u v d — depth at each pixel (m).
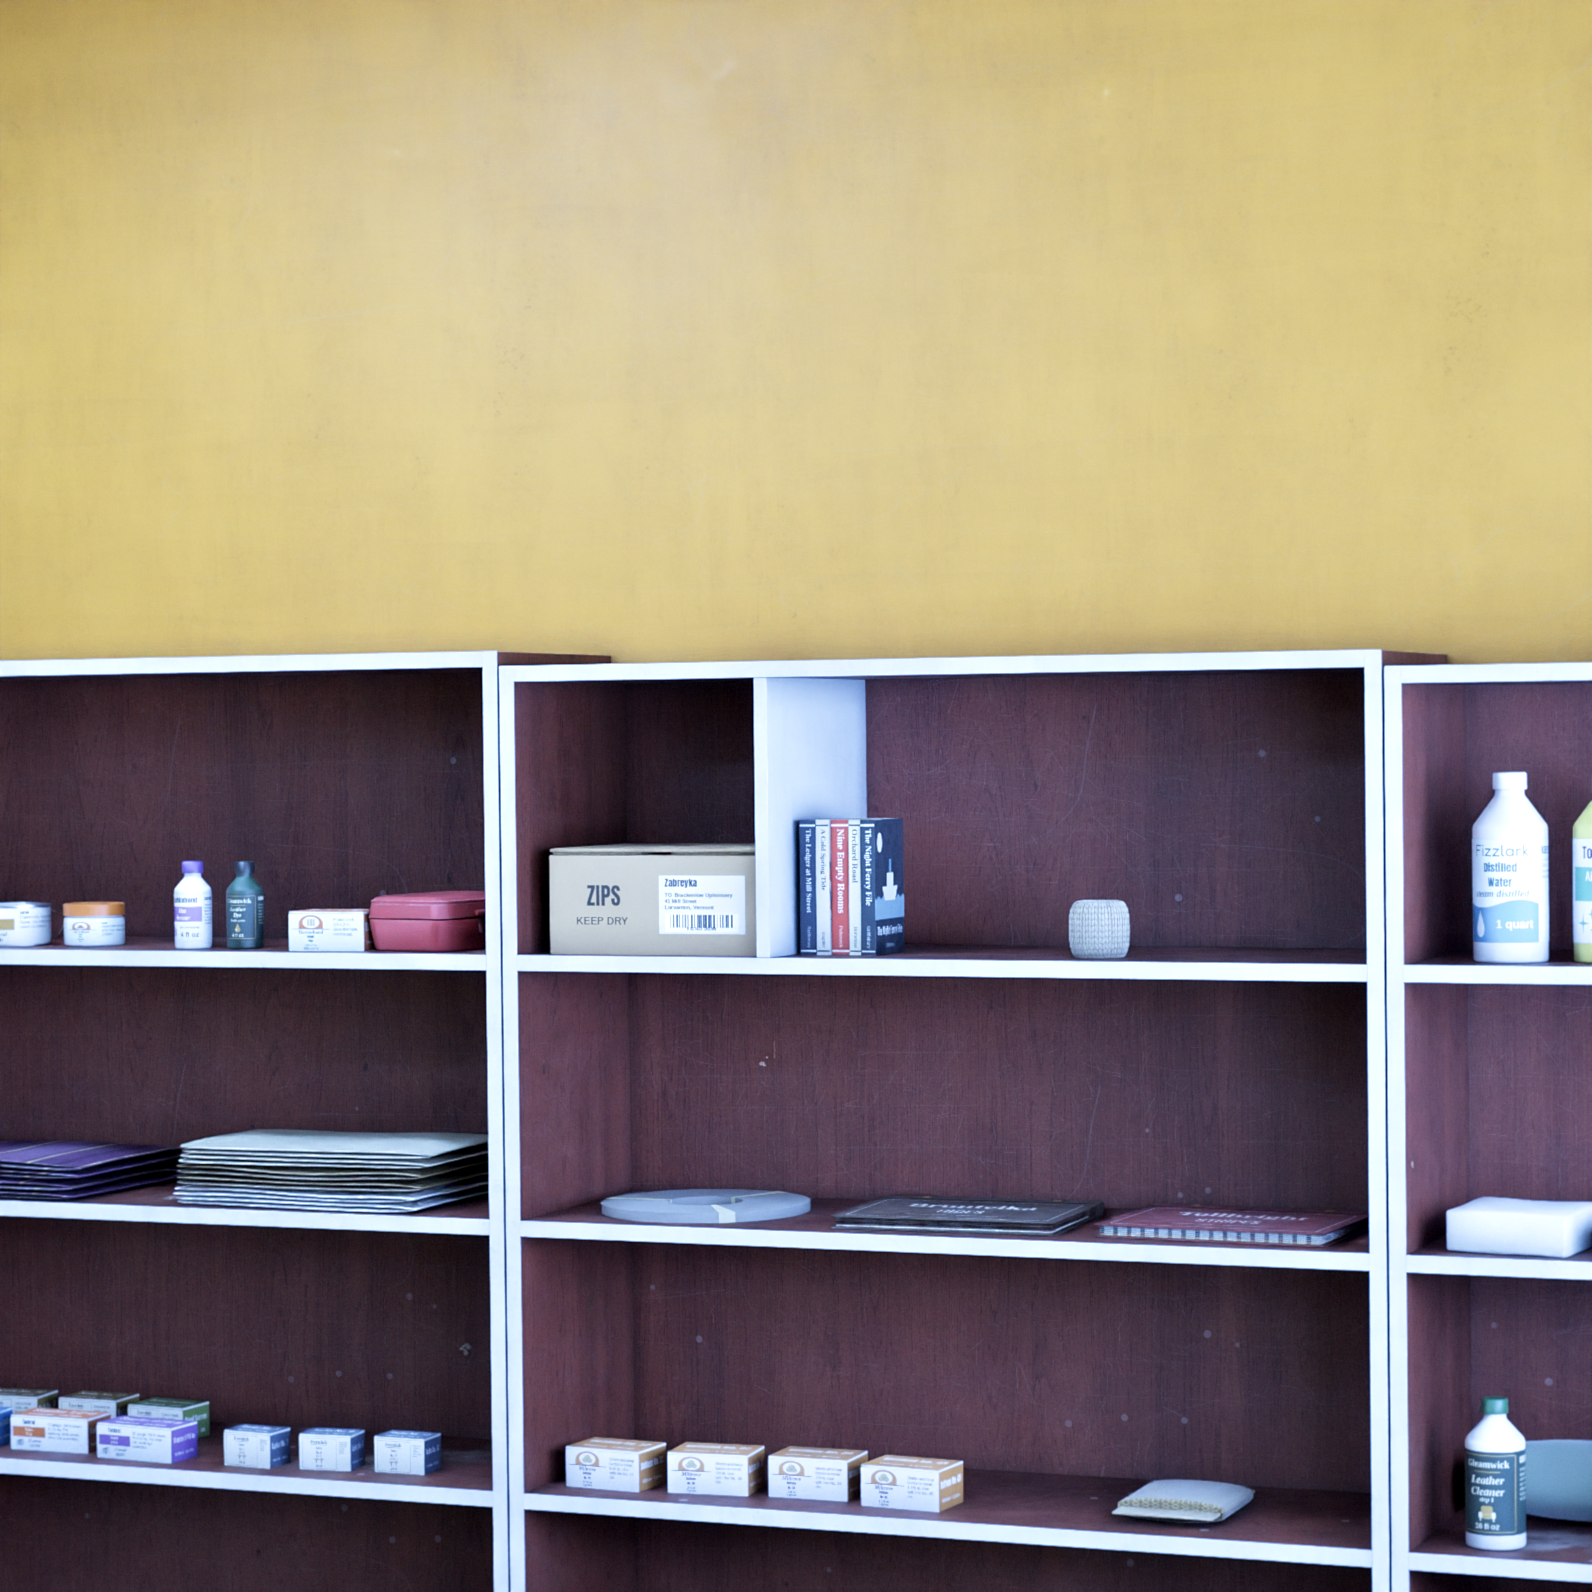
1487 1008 5.124
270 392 5.781
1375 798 4.809
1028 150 5.343
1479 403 5.123
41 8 5.912
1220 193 5.245
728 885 5.173
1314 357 5.203
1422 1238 4.890
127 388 5.871
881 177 5.422
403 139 5.692
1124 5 5.289
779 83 5.475
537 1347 5.298
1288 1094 5.225
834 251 5.450
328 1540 5.772
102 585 5.894
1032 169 5.341
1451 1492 5.035
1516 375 5.104
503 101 5.632
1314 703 5.201
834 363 5.453
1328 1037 5.203
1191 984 5.271
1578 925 4.803
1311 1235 4.893
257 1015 5.798
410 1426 5.719
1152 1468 5.305
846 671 5.061
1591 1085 5.076
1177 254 5.269
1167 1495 5.040
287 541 5.776
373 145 5.711
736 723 5.507
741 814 5.507
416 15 5.681
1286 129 5.210
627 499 5.573
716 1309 5.536
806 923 5.177
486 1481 5.345
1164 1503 5.018
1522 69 5.093
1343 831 5.190
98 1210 5.490
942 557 5.401
